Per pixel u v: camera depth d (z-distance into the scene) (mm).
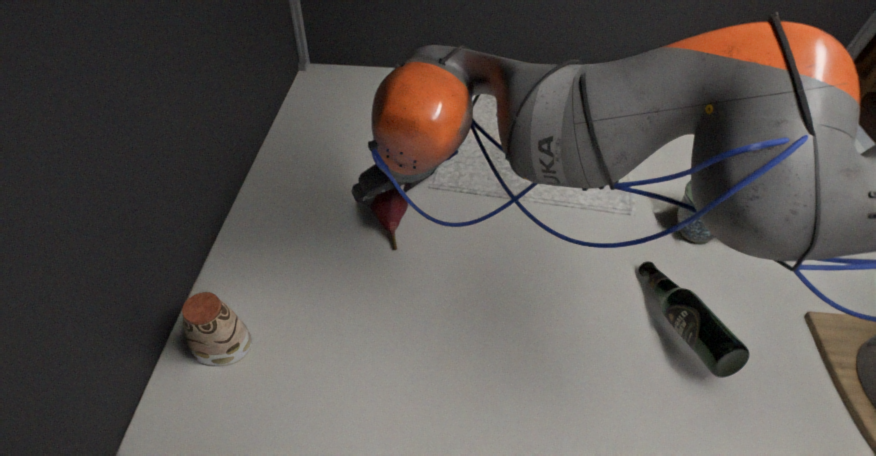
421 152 674
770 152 466
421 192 1085
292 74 1351
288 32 1299
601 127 552
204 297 775
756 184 472
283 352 840
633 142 556
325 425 761
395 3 1282
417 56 716
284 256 971
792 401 778
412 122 644
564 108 563
